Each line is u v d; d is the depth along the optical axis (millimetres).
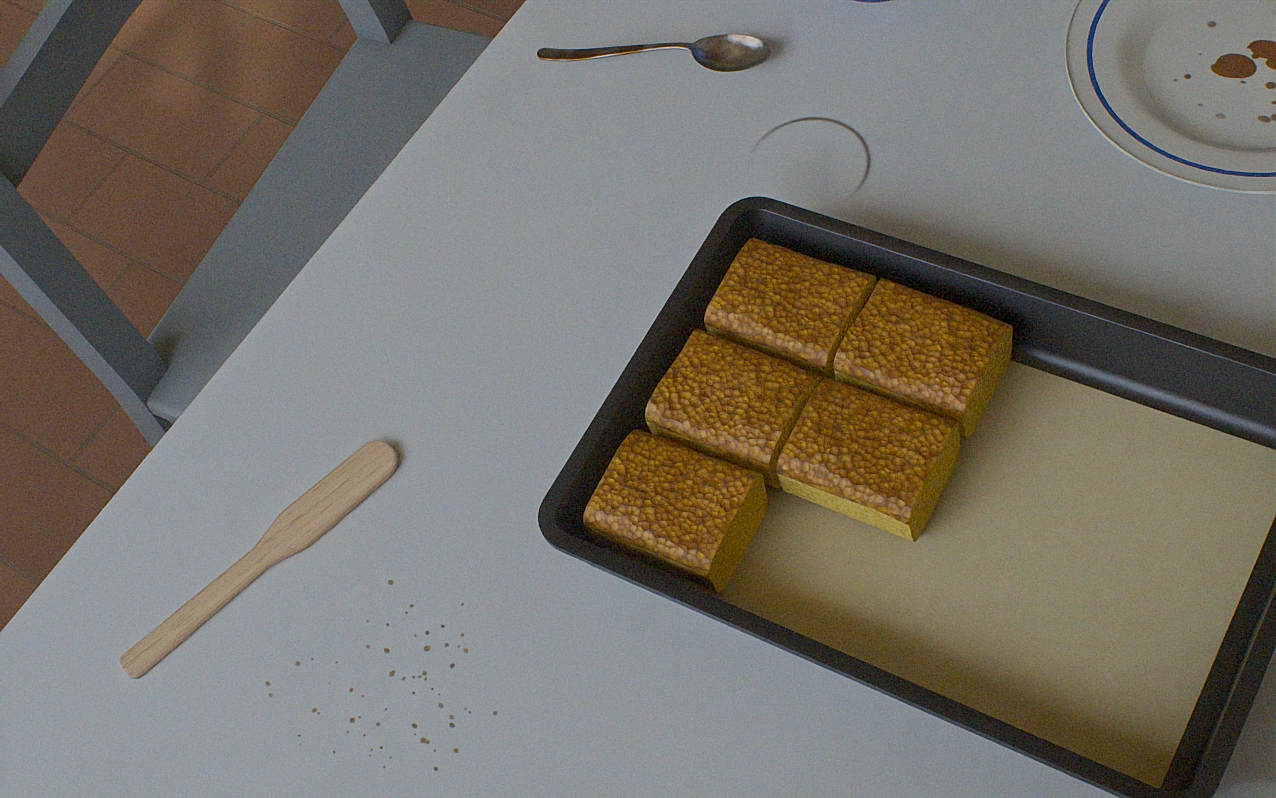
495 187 969
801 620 791
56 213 2055
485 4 2098
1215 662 743
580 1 1034
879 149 929
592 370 890
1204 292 842
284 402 919
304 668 831
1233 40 914
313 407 913
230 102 2096
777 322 836
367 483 875
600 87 993
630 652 802
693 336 842
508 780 780
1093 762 690
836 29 981
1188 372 794
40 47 1147
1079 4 929
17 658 867
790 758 759
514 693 802
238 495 893
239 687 833
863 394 807
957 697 757
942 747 748
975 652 766
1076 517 791
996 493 805
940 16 970
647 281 913
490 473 869
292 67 2107
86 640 865
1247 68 902
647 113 976
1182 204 872
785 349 832
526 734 790
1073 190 890
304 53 2116
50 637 870
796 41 982
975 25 962
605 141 971
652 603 813
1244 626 748
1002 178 903
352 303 945
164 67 2153
